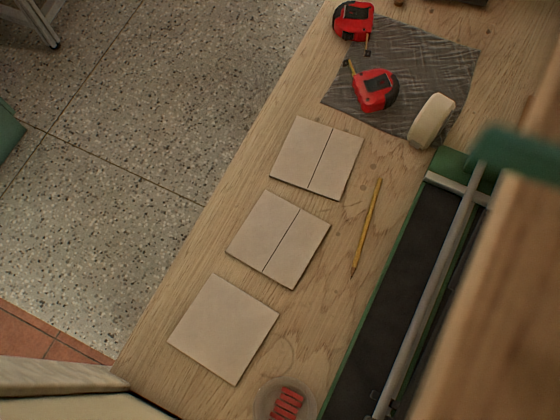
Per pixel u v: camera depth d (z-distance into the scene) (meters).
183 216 1.631
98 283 1.566
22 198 1.670
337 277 0.680
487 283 0.132
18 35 1.892
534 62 0.783
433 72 0.782
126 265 1.583
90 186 1.677
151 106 1.772
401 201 0.714
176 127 1.741
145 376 0.645
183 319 0.662
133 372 0.647
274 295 0.675
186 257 0.696
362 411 0.608
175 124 1.745
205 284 0.676
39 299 1.555
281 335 0.657
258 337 0.651
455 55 0.790
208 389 0.637
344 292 0.673
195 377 0.643
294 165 0.730
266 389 0.635
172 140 1.725
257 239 0.695
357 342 0.634
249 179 0.732
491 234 0.142
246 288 0.679
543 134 0.146
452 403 0.123
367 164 0.734
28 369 0.442
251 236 0.697
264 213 0.707
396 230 0.700
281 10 1.894
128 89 1.798
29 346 1.508
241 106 1.761
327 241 0.697
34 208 1.656
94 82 1.812
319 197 0.719
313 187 0.718
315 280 0.680
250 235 0.697
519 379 0.124
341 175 0.723
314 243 0.691
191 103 1.771
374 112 0.761
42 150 1.727
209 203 0.721
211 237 0.704
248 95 1.775
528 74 0.776
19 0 1.616
